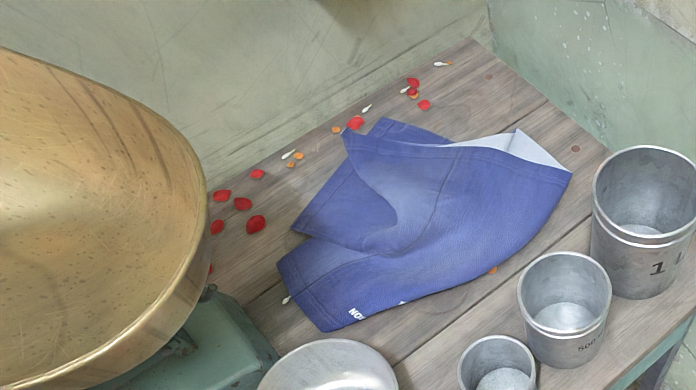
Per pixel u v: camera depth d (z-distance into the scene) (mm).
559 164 666
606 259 549
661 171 550
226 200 646
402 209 569
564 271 536
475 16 768
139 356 354
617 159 527
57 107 406
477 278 609
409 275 594
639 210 613
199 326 519
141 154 415
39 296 411
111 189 435
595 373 567
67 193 434
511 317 591
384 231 592
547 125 695
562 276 545
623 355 575
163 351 446
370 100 709
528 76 809
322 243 610
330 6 622
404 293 575
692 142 638
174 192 425
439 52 769
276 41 608
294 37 618
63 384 329
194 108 600
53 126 414
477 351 504
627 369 580
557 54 721
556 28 686
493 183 630
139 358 357
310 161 669
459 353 574
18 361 392
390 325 586
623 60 634
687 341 984
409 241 586
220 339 516
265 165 666
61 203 435
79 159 427
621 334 584
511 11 733
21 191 431
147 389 479
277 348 574
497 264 601
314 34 630
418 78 724
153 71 561
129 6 530
